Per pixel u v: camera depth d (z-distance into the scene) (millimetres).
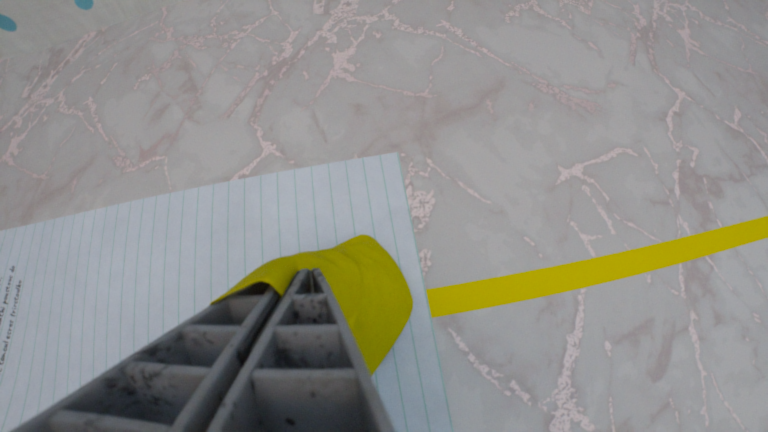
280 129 227
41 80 268
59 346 173
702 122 223
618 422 154
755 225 191
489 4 271
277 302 90
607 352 168
